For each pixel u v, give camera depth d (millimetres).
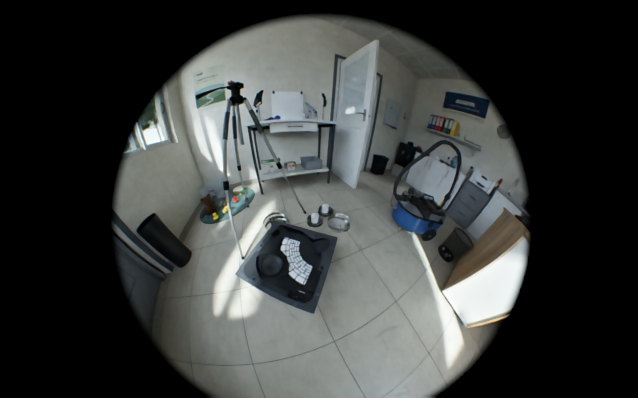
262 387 167
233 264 663
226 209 1047
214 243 763
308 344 380
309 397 160
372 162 2197
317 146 1647
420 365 206
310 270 618
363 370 265
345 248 843
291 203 1238
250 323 416
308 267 631
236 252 738
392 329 414
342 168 1698
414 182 1969
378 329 427
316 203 1259
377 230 998
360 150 1207
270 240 713
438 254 782
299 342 384
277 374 239
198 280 506
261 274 550
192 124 634
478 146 615
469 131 705
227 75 451
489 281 196
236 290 537
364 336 407
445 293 470
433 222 731
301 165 1631
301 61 630
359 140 1160
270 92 847
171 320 225
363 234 955
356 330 436
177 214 664
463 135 847
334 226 1006
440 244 874
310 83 906
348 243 879
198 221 934
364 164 2235
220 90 549
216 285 524
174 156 558
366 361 301
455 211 1192
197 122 659
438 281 589
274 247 702
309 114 1057
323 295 587
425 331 354
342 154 1591
